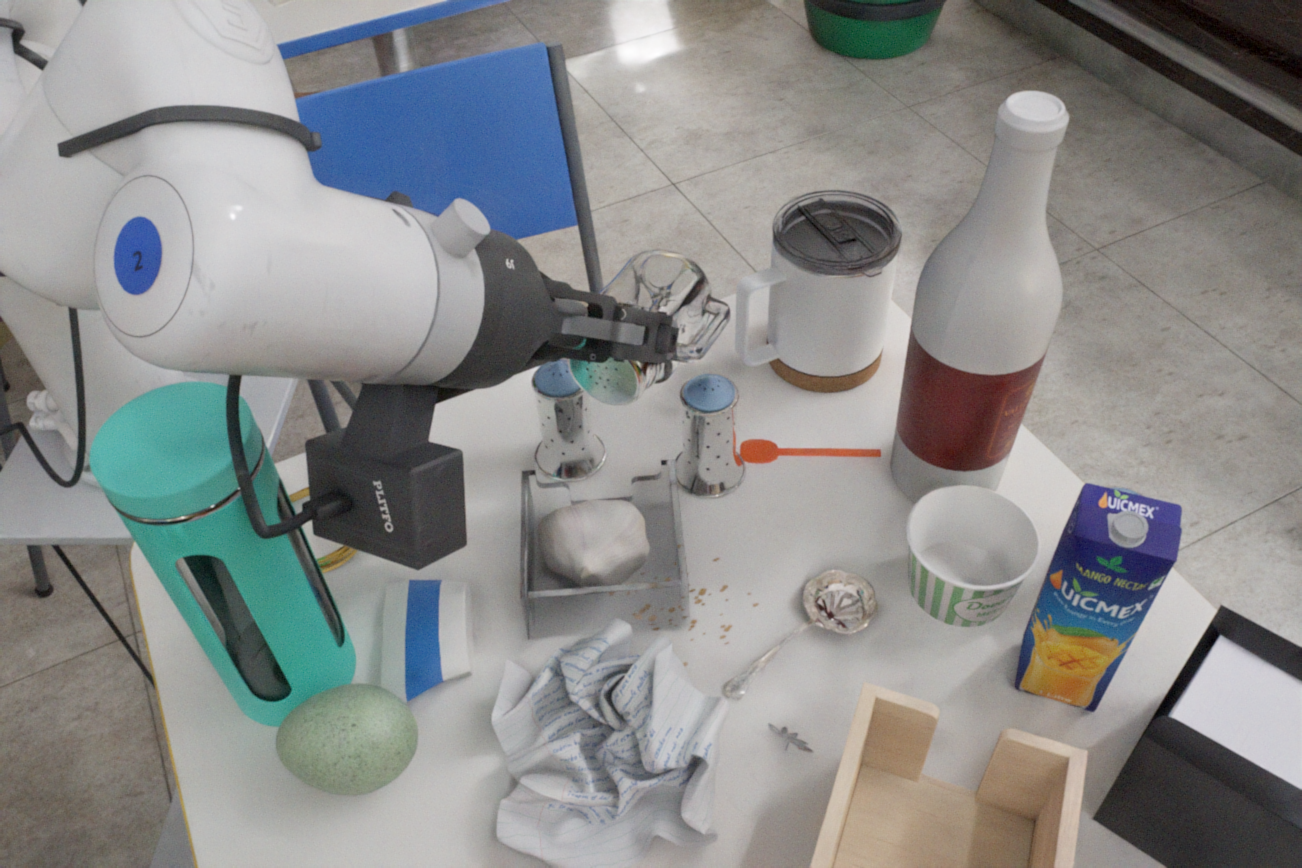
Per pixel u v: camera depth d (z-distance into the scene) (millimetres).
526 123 1138
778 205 2228
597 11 2836
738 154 2360
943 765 610
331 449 470
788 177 2294
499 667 663
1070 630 572
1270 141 2175
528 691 623
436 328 436
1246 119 2197
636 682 591
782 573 702
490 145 1140
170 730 643
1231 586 1562
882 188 2254
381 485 457
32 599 1626
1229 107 2222
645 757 589
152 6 372
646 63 2642
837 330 766
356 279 395
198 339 358
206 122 367
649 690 594
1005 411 655
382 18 1255
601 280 1253
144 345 364
